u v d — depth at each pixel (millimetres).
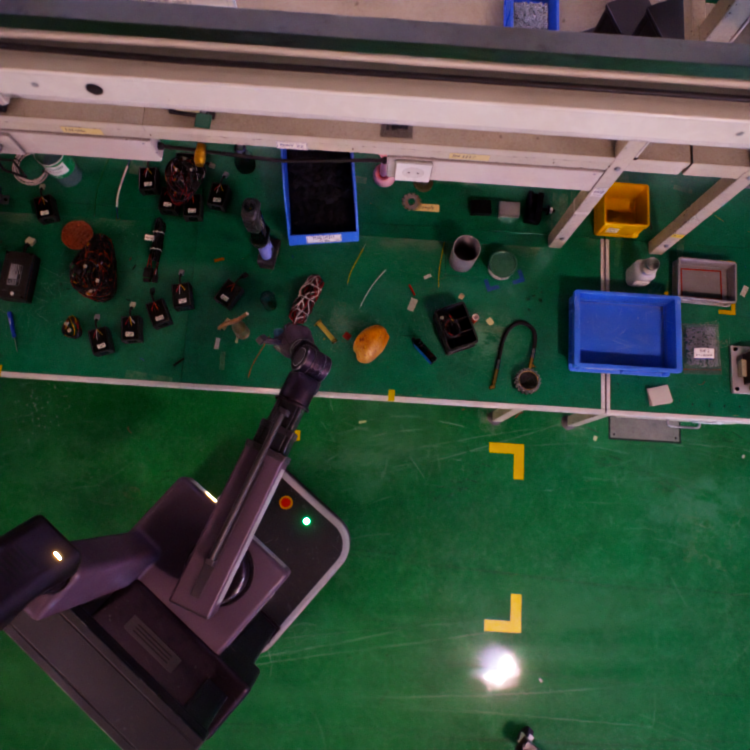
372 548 2530
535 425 2634
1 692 2402
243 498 1359
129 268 1879
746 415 1847
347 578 2507
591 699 2450
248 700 2418
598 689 2457
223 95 712
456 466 2596
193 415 2606
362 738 2405
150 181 1892
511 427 2630
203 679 1453
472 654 2468
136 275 1876
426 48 760
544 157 1437
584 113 705
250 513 1379
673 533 2570
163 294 1867
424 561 2526
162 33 762
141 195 1922
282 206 1927
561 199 1954
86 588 1179
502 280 1901
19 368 1818
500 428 2628
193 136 1440
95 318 1816
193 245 1896
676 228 1760
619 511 2580
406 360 1850
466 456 2604
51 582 937
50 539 963
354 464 2587
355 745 2400
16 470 2549
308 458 2586
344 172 1932
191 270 1882
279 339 1577
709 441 2640
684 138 740
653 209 1955
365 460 2591
